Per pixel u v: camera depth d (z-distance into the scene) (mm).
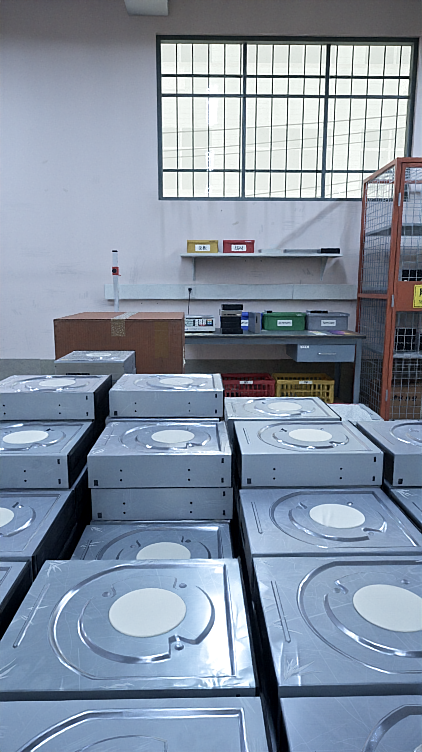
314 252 3839
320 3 3735
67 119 3848
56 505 545
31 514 523
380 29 3772
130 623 353
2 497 570
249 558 474
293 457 589
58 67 3783
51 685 299
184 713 281
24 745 259
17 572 417
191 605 374
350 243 4046
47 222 3980
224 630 350
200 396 739
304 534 487
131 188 3945
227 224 4005
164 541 552
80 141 3878
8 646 331
